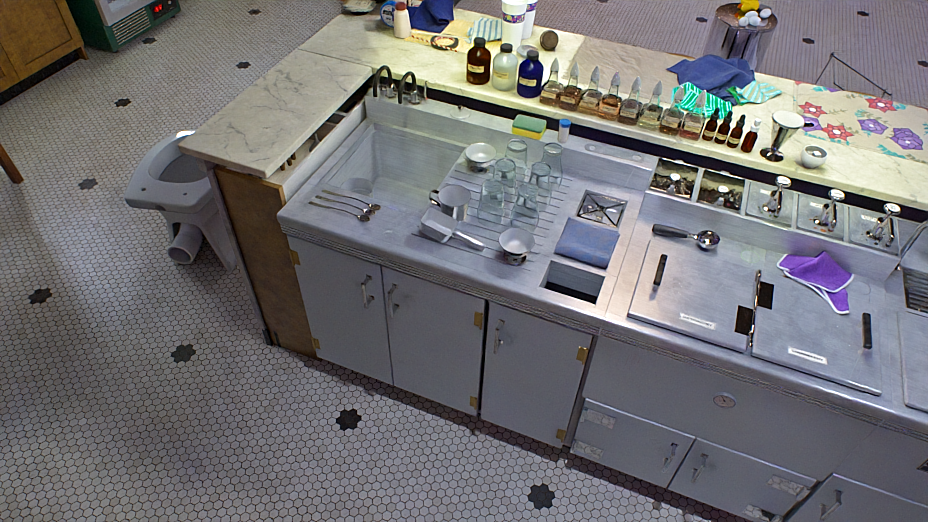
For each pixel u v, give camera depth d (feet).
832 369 4.807
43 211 9.647
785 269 5.556
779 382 4.869
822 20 14.874
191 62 12.760
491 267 5.523
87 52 12.912
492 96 6.515
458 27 7.504
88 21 12.425
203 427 7.258
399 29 7.222
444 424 7.372
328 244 5.947
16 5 11.071
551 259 5.611
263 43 13.372
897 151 6.039
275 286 7.095
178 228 8.781
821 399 4.851
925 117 6.460
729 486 6.086
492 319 5.746
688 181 5.939
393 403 7.543
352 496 6.756
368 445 7.164
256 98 6.352
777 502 5.962
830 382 4.804
